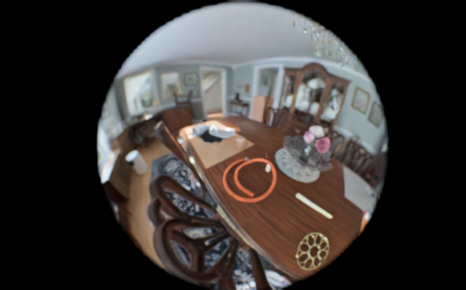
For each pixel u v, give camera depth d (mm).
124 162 804
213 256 488
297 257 151
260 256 514
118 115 984
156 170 1246
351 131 1143
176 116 2290
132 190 783
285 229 267
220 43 1116
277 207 353
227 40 1019
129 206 559
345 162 1403
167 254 61
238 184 436
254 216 322
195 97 2713
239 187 427
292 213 323
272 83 3875
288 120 1934
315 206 320
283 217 312
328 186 423
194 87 2496
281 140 876
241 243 400
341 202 311
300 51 1013
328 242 162
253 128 1074
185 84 2225
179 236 134
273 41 936
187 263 347
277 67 1884
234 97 3473
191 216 248
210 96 4535
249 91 2971
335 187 407
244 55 1786
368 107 632
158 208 147
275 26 517
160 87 1751
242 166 546
